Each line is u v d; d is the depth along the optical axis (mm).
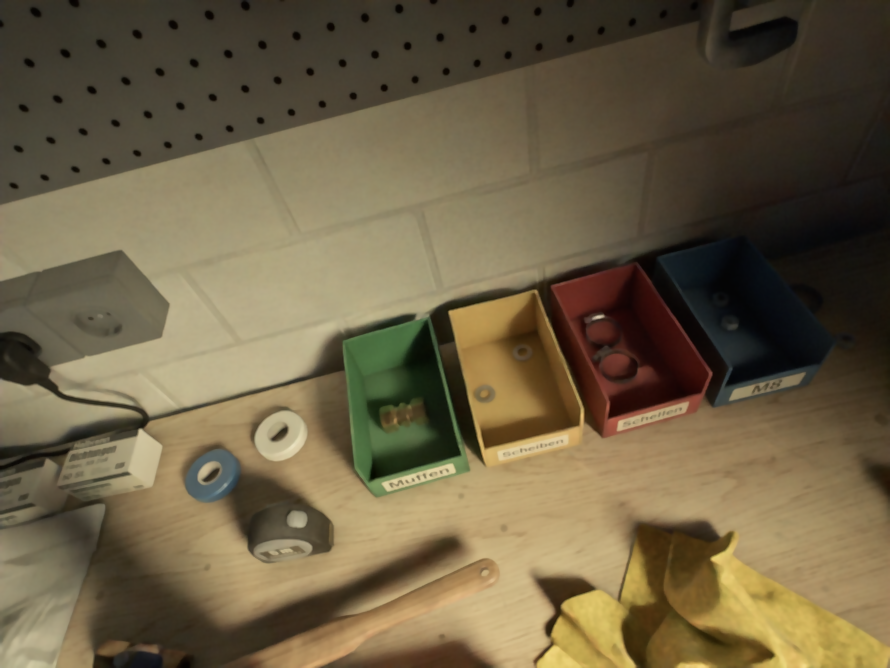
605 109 482
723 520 478
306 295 582
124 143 401
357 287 588
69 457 594
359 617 444
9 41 339
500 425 574
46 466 596
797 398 540
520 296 596
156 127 397
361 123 447
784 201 620
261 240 516
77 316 495
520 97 457
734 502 486
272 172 465
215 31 357
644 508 496
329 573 507
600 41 413
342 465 579
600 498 509
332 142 455
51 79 359
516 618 456
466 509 525
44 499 582
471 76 414
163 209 471
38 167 402
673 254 595
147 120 392
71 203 451
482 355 639
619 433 546
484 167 503
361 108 416
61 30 340
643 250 634
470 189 521
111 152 404
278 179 471
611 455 535
